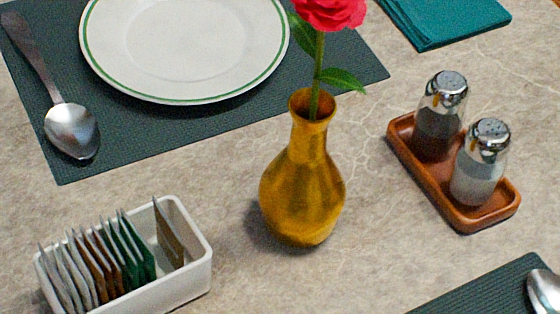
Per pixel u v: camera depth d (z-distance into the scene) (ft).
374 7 2.650
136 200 2.149
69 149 2.208
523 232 2.152
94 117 2.263
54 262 1.916
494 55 2.543
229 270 2.037
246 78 2.358
